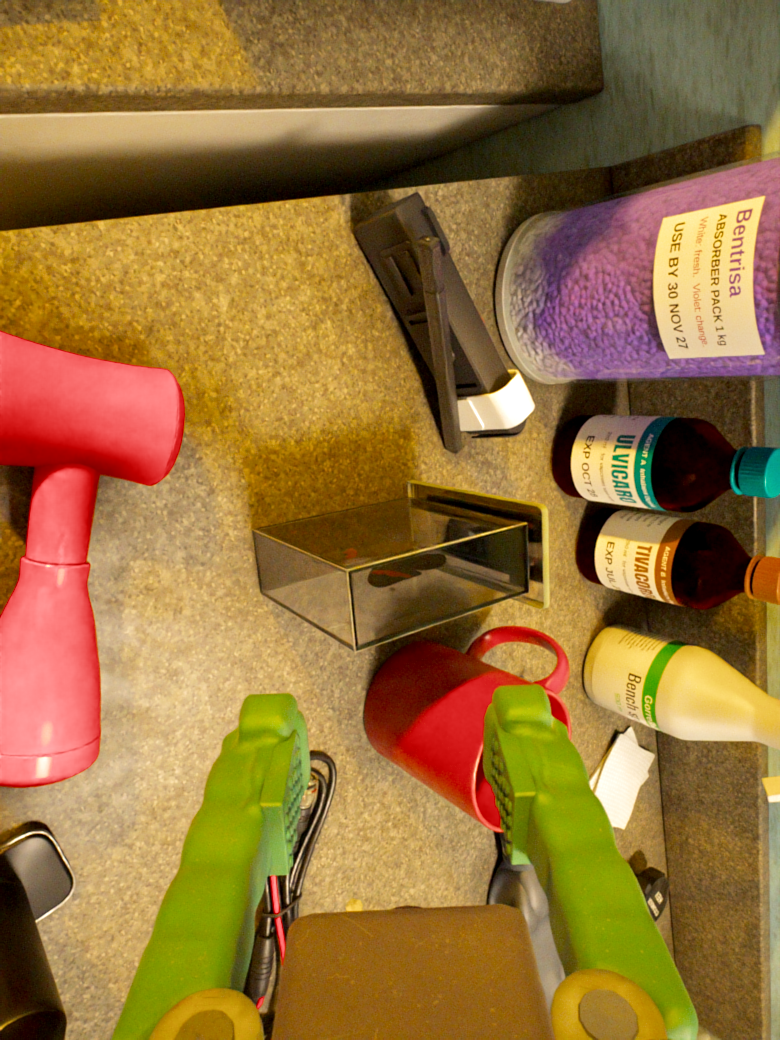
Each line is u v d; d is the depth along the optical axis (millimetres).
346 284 362
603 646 549
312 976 80
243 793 163
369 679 415
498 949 83
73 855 317
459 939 84
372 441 388
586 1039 104
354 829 426
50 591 258
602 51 476
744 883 637
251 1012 109
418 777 387
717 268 317
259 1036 105
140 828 335
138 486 309
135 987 116
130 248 292
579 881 136
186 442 320
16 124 301
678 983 116
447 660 402
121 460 262
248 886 139
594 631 561
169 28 297
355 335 370
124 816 329
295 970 81
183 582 330
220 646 348
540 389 473
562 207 458
